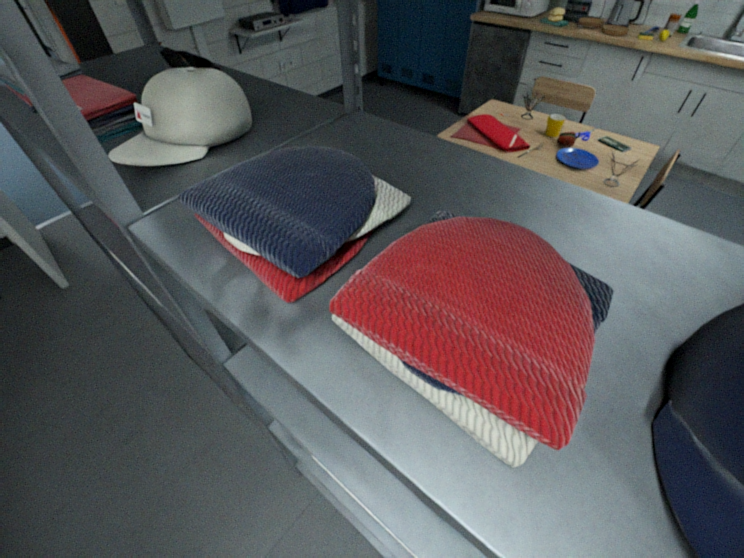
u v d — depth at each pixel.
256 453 1.564
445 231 0.365
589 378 0.326
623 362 0.336
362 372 0.335
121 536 1.360
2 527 1.378
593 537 0.245
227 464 1.535
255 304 0.393
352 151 0.615
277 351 0.352
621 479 0.269
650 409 0.305
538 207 0.499
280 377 0.767
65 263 2.404
